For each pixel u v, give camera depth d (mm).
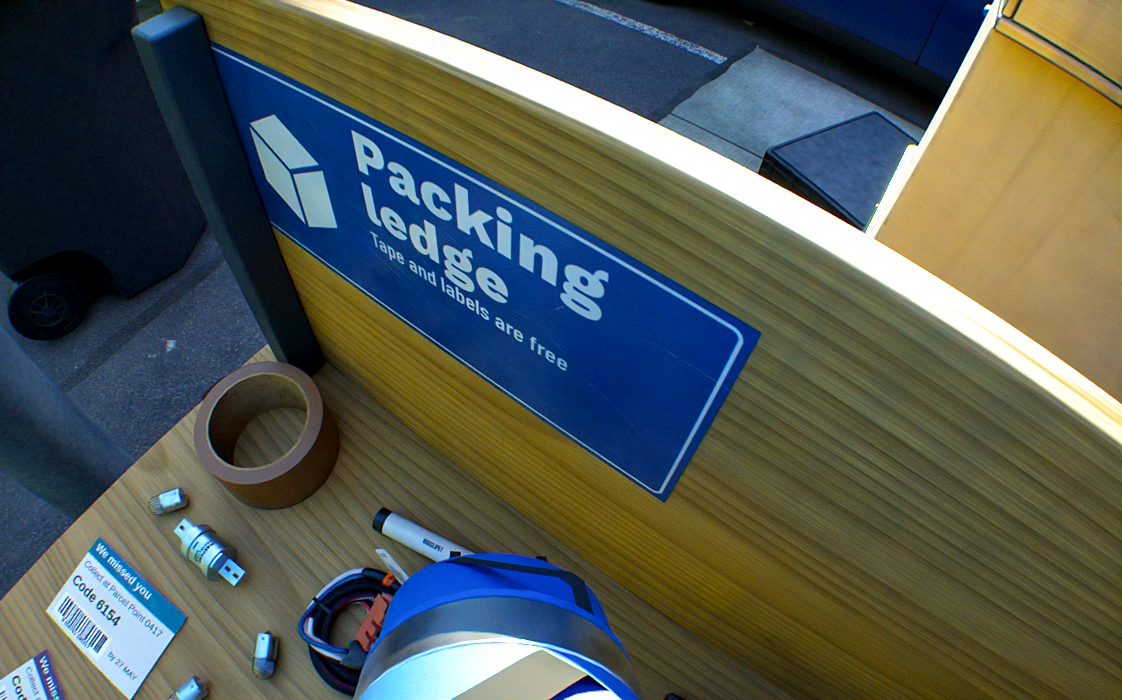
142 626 334
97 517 372
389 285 295
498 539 408
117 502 382
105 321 1509
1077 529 134
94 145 1175
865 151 1614
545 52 2559
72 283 1390
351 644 337
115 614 334
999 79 332
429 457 438
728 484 229
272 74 229
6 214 1086
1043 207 366
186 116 255
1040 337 430
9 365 558
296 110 237
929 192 421
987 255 421
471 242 224
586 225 180
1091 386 122
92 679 306
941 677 229
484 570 178
